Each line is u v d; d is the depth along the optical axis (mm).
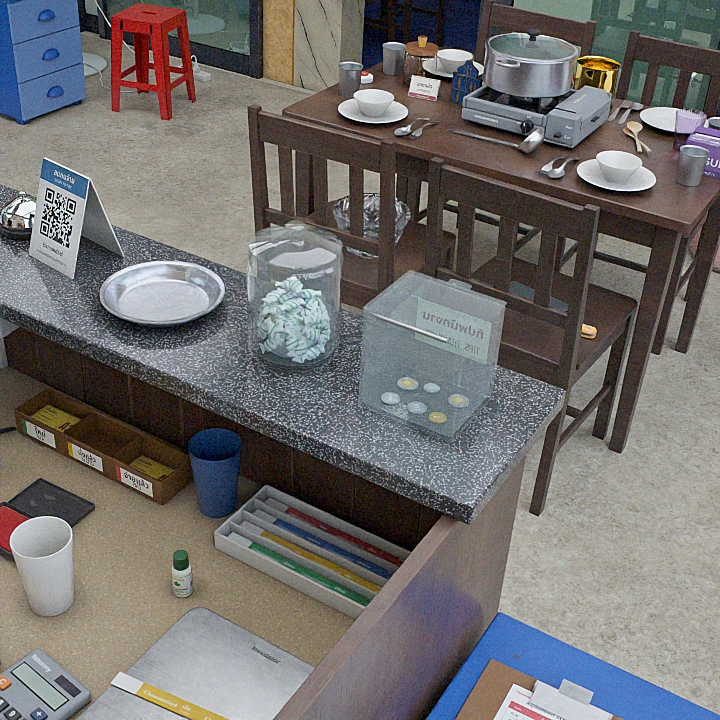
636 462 2847
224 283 1470
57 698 1185
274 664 1229
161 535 1445
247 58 5370
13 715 1159
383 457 1158
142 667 1215
